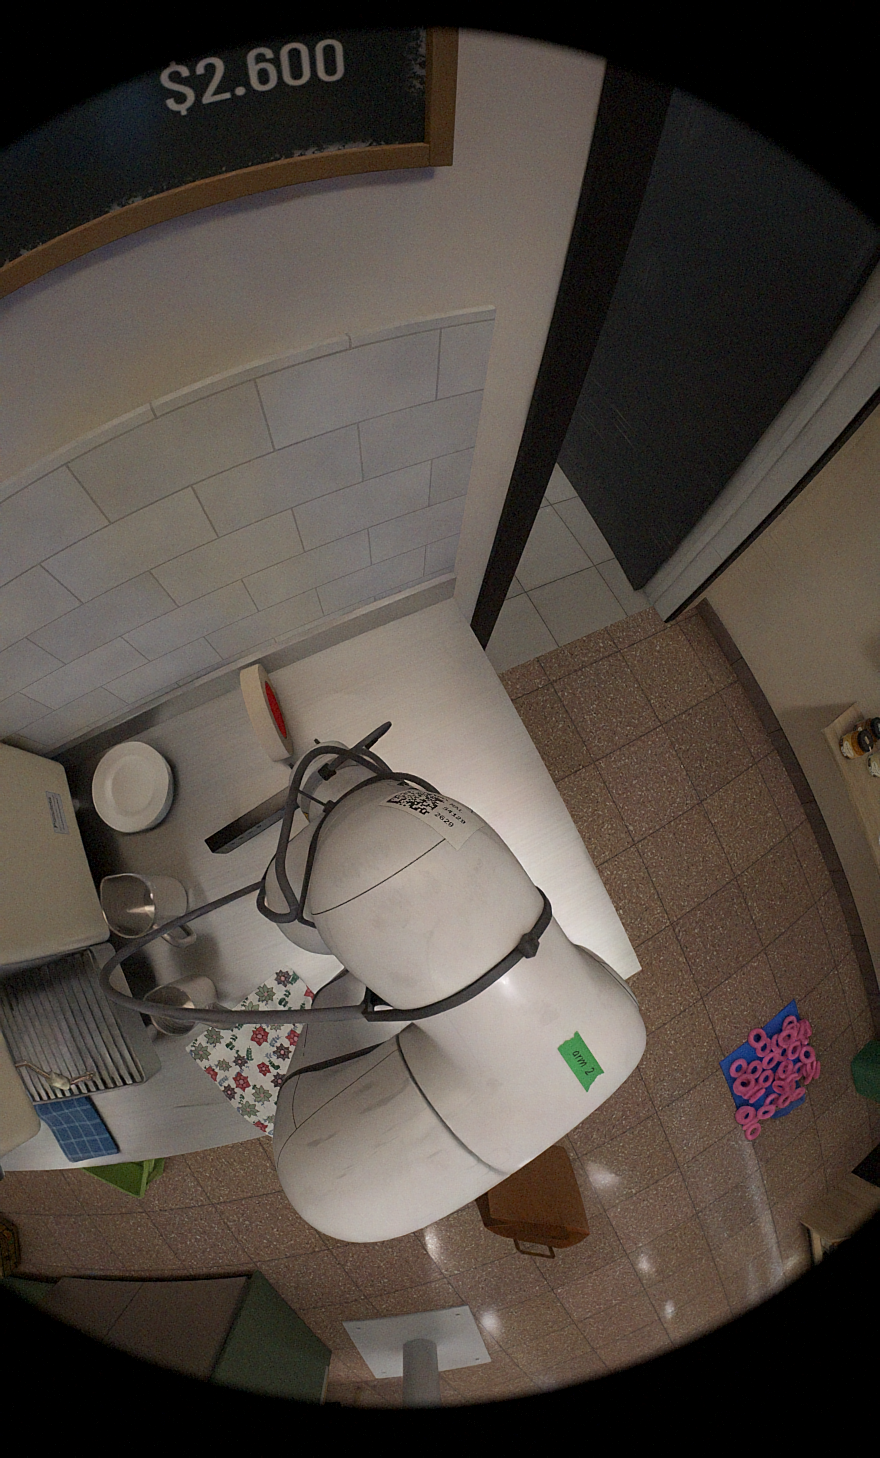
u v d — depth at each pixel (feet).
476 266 0.880
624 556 5.688
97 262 0.560
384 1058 0.545
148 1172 3.426
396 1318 3.130
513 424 1.496
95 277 0.586
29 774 1.719
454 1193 0.415
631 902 4.713
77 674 1.650
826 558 3.530
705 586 4.766
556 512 6.120
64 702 1.762
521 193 0.700
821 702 4.230
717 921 4.599
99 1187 3.666
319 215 0.657
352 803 0.706
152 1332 2.103
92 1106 1.702
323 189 0.603
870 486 2.728
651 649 5.536
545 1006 0.459
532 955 0.455
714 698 5.348
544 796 2.145
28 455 0.852
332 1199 0.415
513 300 1.007
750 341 2.613
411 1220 0.406
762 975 4.371
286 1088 0.633
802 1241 2.912
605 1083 0.455
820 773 4.521
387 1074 0.515
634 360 3.993
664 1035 4.260
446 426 1.362
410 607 2.335
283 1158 0.478
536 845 2.083
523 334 1.131
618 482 5.211
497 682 2.301
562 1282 3.267
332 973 1.938
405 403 1.216
